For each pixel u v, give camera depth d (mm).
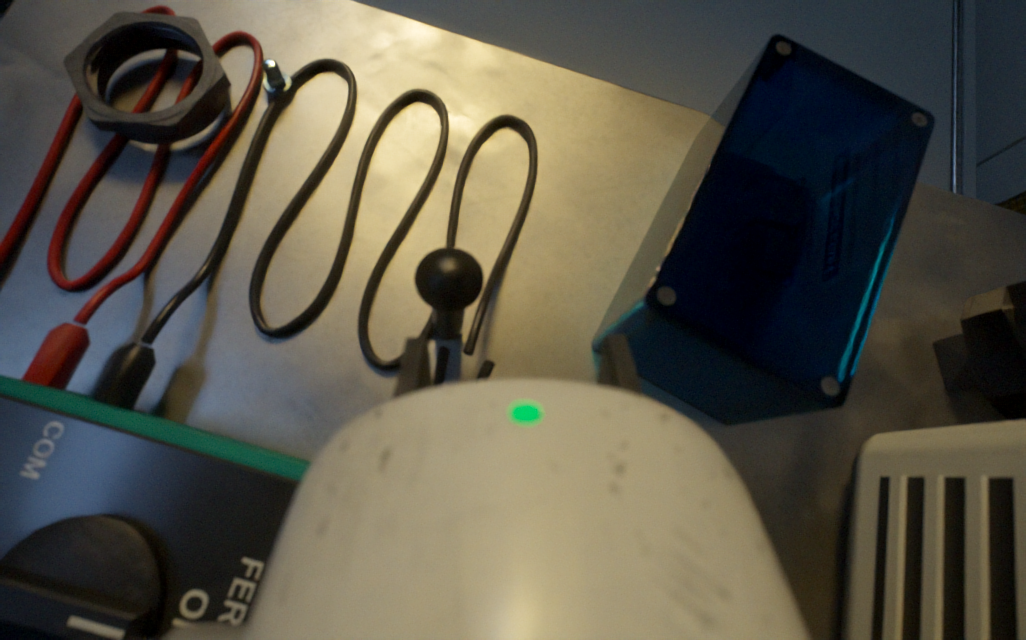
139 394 165
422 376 102
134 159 203
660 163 231
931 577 140
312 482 74
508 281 206
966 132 476
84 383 178
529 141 222
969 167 465
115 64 207
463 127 224
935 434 158
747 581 59
